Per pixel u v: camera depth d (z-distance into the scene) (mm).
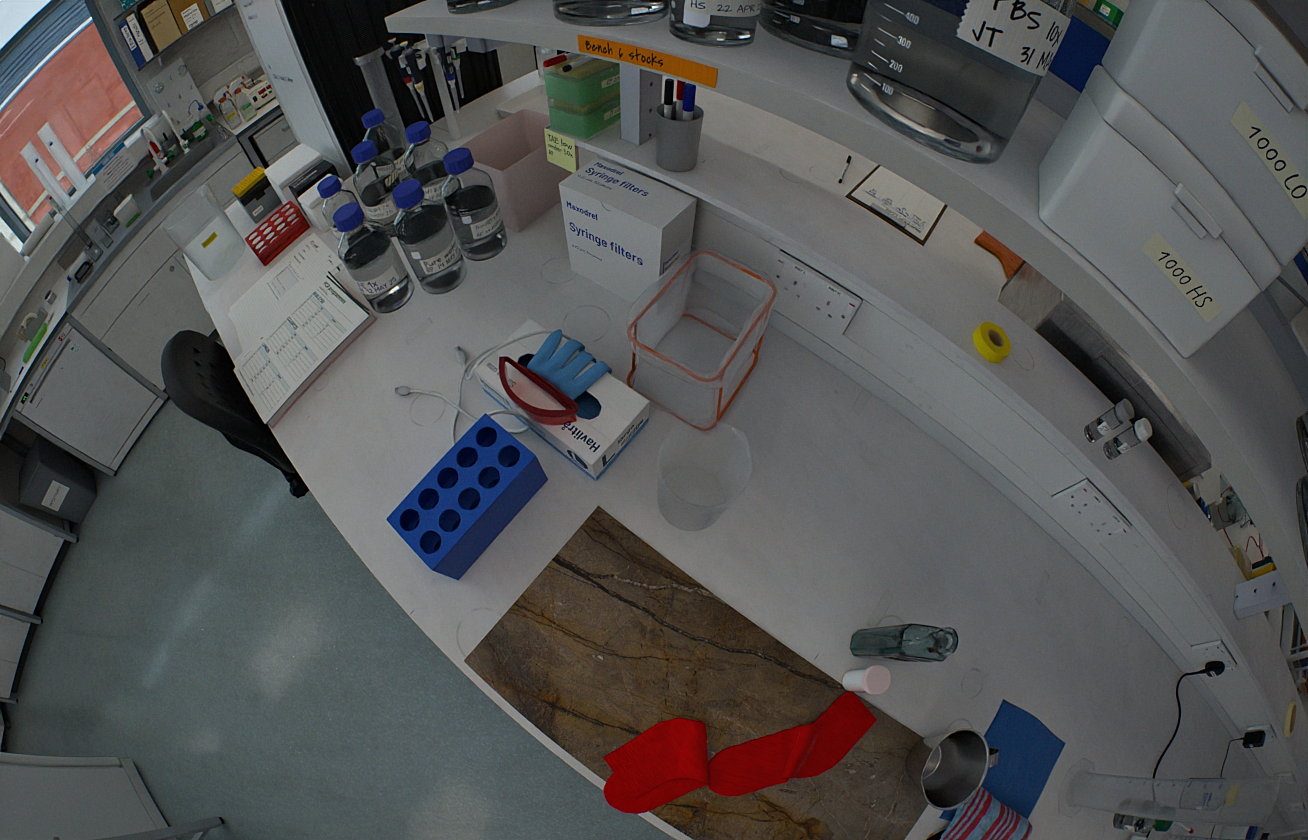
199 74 1279
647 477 685
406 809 1104
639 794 488
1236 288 82
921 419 706
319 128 989
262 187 1039
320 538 1507
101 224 1230
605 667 568
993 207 167
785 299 722
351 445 702
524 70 2572
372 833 1043
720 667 568
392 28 317
